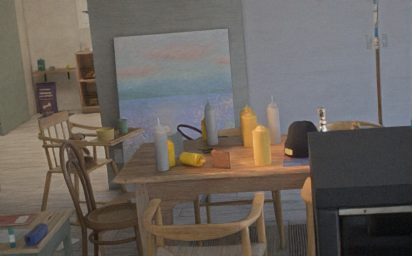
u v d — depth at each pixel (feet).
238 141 15.470
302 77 21.132
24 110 34.053
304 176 13.347
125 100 21.147
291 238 16.859
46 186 17.342
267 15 20.859
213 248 12.657
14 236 12.732
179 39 20.863
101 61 21.322
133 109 21.143
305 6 20.714
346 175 6.638
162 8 20.852
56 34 35.390
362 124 16.943
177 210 19.618
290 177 13.374
